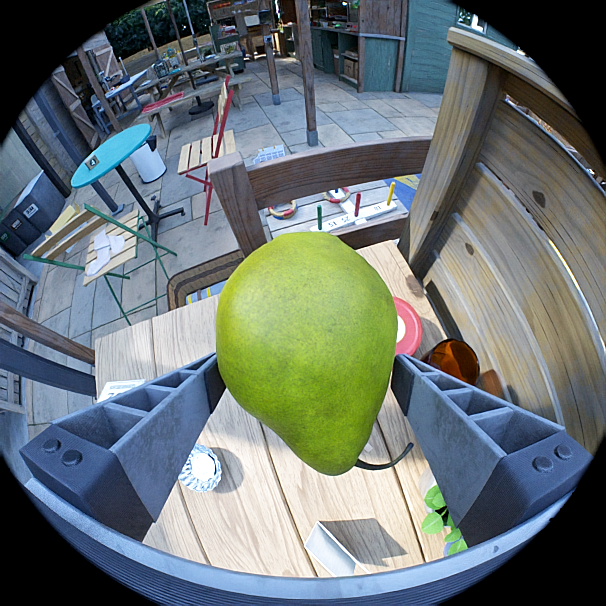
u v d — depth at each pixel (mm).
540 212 222
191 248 1560
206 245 1556
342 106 2367
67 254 1756
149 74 1969
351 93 2580
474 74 176
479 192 328
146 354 415
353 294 70
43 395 1164
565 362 223
